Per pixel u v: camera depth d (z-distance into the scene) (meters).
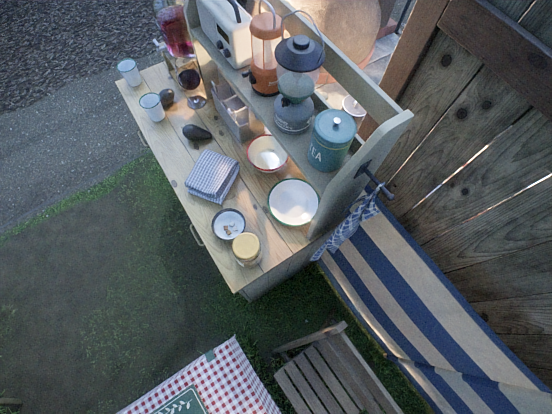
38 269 1.728
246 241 0.845
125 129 2.185
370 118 0.882
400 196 0.987
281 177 1.098
